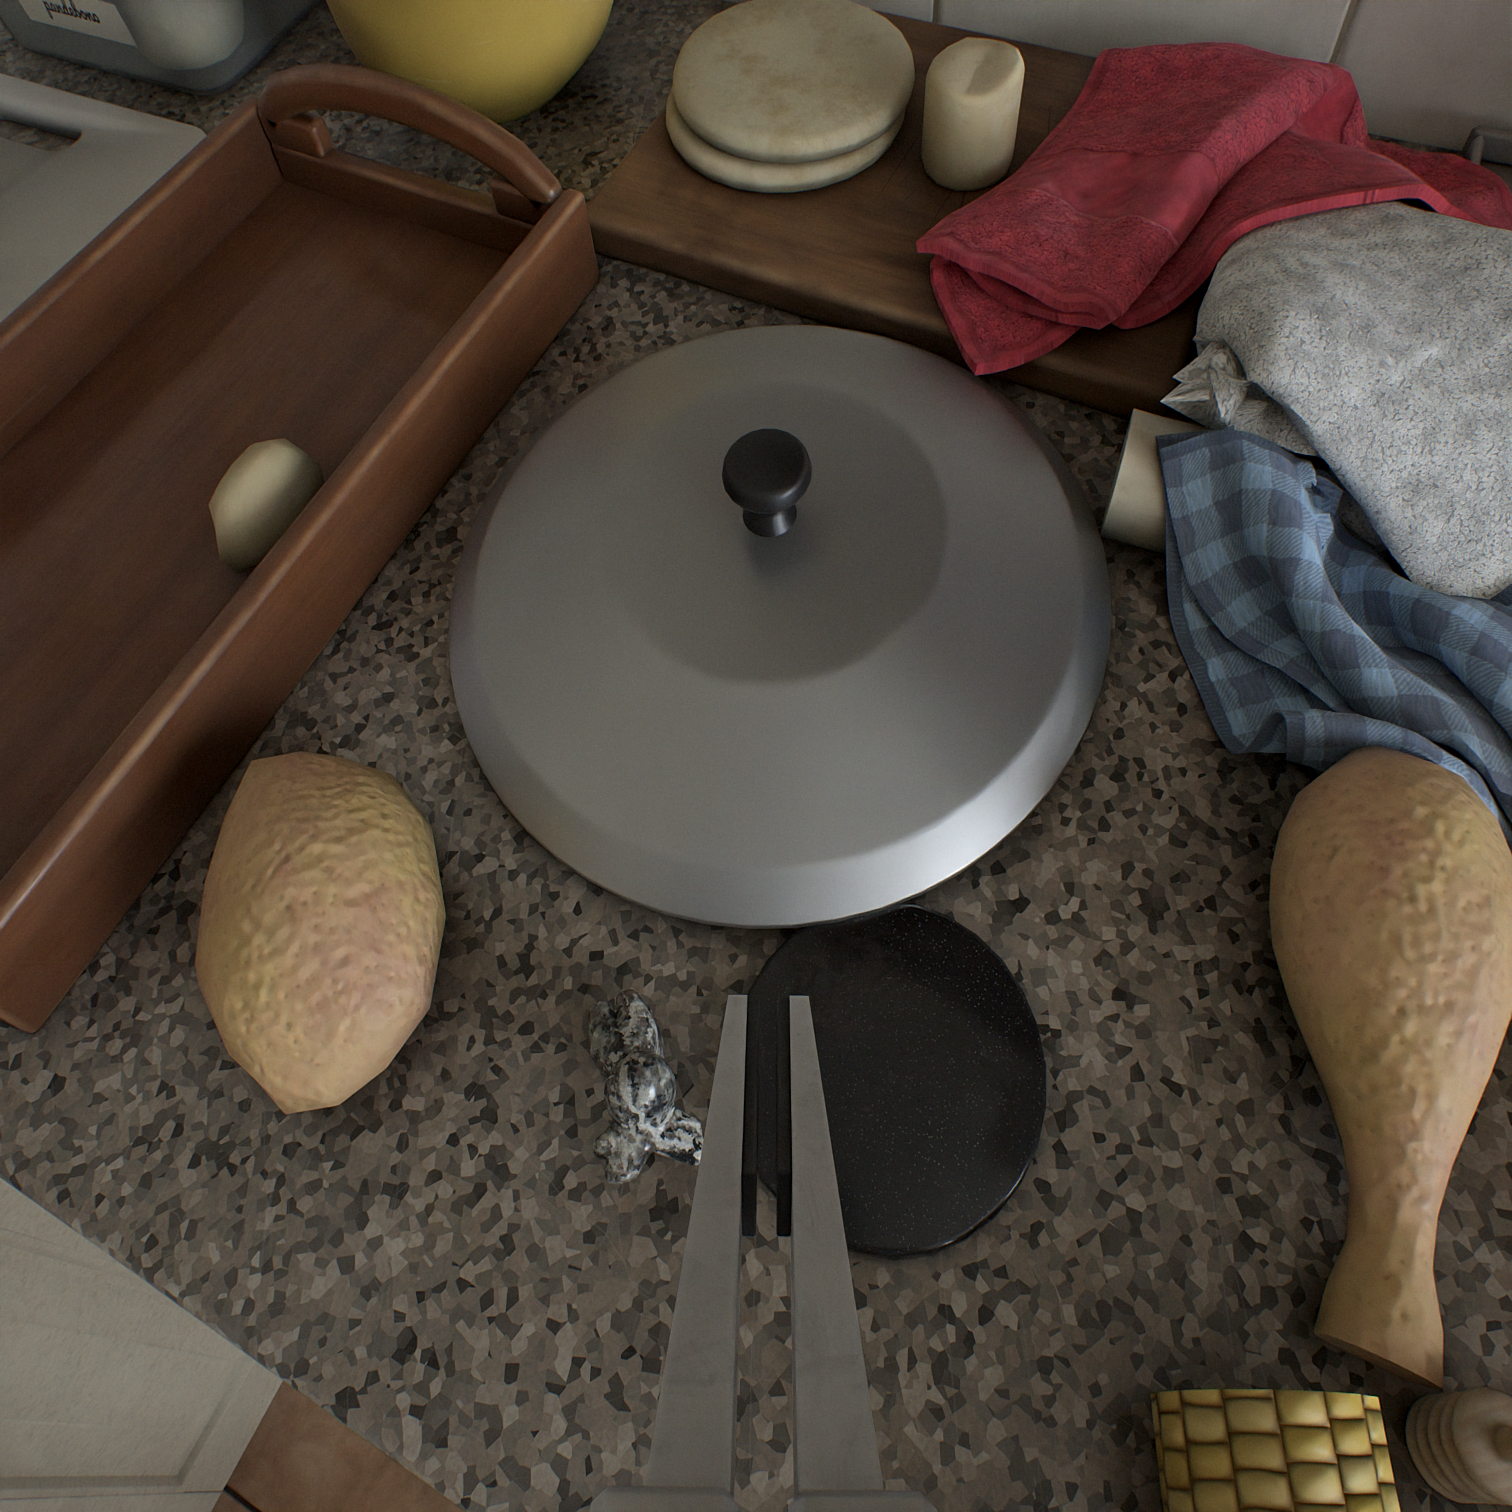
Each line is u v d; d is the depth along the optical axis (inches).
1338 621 12.90
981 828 12.92
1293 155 17.24
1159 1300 10.80
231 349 18.47
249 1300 11.36
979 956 12.40
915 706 13.09
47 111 22.48
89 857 12.81
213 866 12.45
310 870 11.82
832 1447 4.12
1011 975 12.29
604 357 18.19
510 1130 12.06
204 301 19.16
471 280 18.94
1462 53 18.43
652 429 15.32
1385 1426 10.16
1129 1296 10.84
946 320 16.94
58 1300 27.99
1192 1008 12.21
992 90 17.28
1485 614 13.07
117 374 18.35
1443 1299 10.64
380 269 19.27
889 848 12.66
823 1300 4.67
